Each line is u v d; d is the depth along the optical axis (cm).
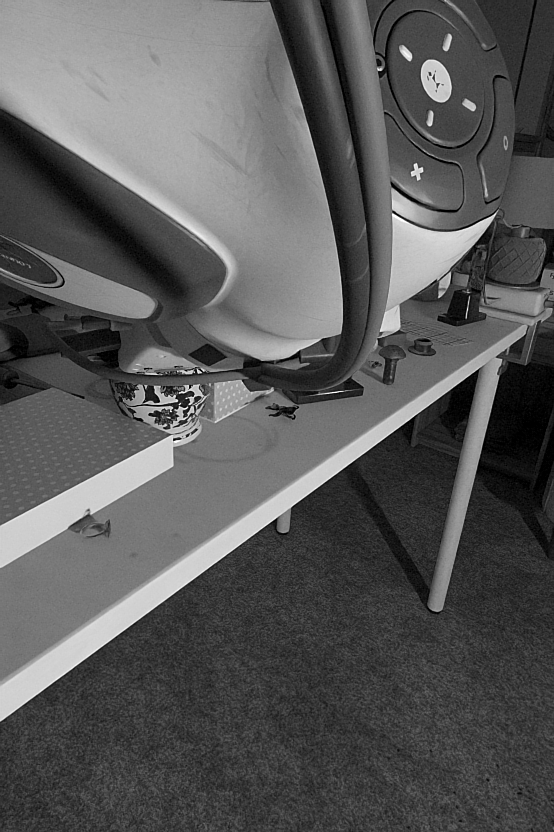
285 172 13.4
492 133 14.7
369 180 8.2
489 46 14.7
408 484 192.7
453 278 191.0
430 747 109.2
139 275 16.3
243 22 12.9
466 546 164.7
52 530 39.7
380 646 130.3
